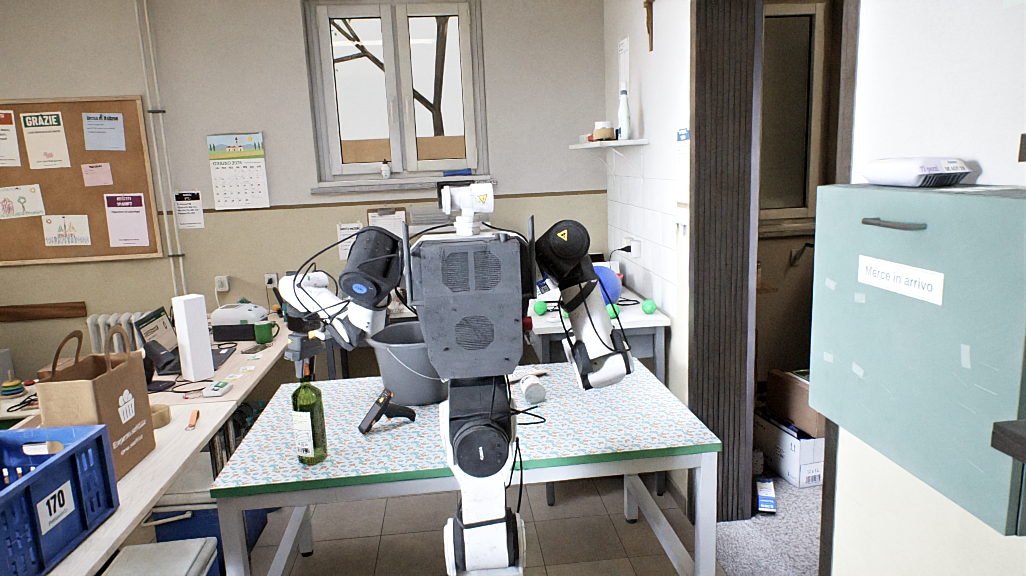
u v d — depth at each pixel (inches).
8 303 151.80
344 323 65.15
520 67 153.58
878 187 49.36
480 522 64.32
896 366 46.80
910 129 54.85
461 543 64.46
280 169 152.40
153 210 150.53
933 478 43.78
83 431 63.60
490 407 55.79
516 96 154.66
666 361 122.85
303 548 108.92
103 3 142.72
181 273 152.96
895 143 56.78
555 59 154.03
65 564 56.67
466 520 64.48
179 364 112.60
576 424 84.93
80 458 60.81
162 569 82.77
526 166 157.78
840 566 69.20
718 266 105.80
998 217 37.33
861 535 65.16
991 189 41.87
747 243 105.59
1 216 147.86
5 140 145.17
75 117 145.76
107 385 70.38
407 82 154.47
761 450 134.37
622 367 59.18
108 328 151.26
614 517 117.10
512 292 53.43
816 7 160.64
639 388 96.94
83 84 145.17
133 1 143.22
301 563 107.52
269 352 119.64
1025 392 36.71
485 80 153.80
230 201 152.14
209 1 144.68
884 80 57.70
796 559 102.92
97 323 150.14
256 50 147.38
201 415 90.06
